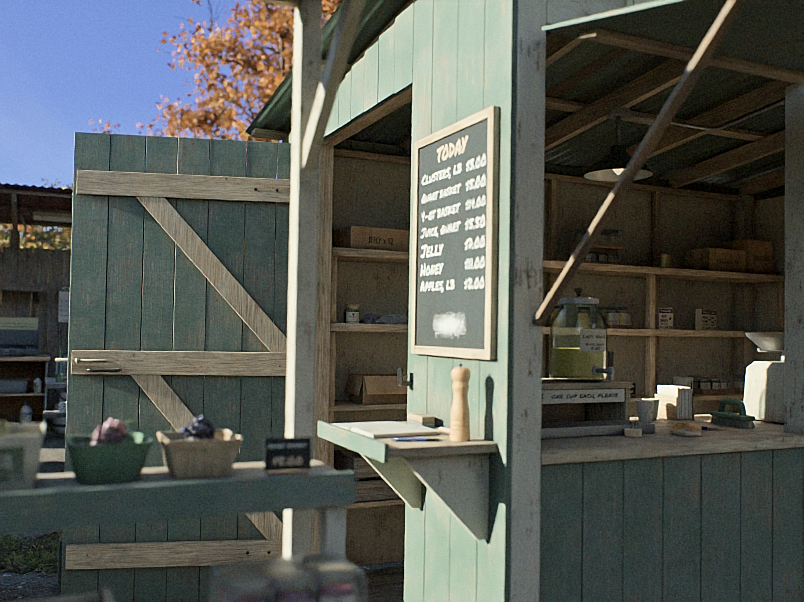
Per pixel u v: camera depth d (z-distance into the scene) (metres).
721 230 5.051
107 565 3.301
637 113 3.871
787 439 2.473
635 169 1.764
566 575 2.130
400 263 3.996
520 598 2.052
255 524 3.401
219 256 3.425
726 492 2.377
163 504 1.393
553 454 2.104
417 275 2.508
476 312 2.168
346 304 3.670
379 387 3.687
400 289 4.099
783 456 2.481
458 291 2.264
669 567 2.281
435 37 2.475
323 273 3.531
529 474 2.071
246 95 13.270
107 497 1.355
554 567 2.114
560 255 4.525
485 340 2.106
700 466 2.338
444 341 2.332
